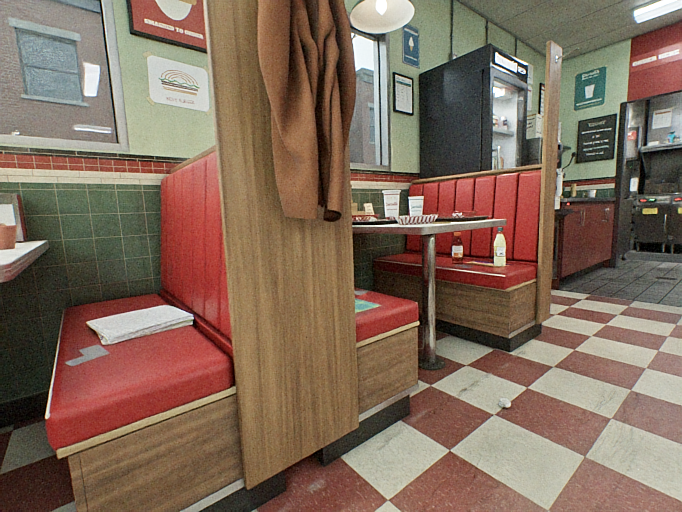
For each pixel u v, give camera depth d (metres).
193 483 0.818
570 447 1.134
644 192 5.394
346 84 0.853
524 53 3.885
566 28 3.576
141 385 0.743
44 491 1.034
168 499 0.784
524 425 1.256
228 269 0.809
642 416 1.282
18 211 1.245
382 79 2.597
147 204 1.629
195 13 1.684
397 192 1.710
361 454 1.139
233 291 0.818
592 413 1.312
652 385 1.494
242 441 0.871
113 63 1.508
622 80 3.935
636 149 5.365
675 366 1.656
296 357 0.948
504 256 2.004
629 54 3.862
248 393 0.864
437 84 2.643
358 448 1.168
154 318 1.146
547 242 2.006
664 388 1.466
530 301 1.978
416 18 2.708
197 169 1.133
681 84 3.565
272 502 0.962
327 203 0.871
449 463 1.083
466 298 2.015
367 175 2.509
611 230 4.115
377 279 2.612
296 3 0.749
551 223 2.021
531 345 1.970
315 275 0.966
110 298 1.565
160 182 1.656
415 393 1.504
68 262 1.459
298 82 0.747
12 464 1.156
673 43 3.578
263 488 0.954
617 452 1.103
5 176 1.318
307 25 0.749
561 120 4.461
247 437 0.872
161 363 0.841
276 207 0.872
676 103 5.236
